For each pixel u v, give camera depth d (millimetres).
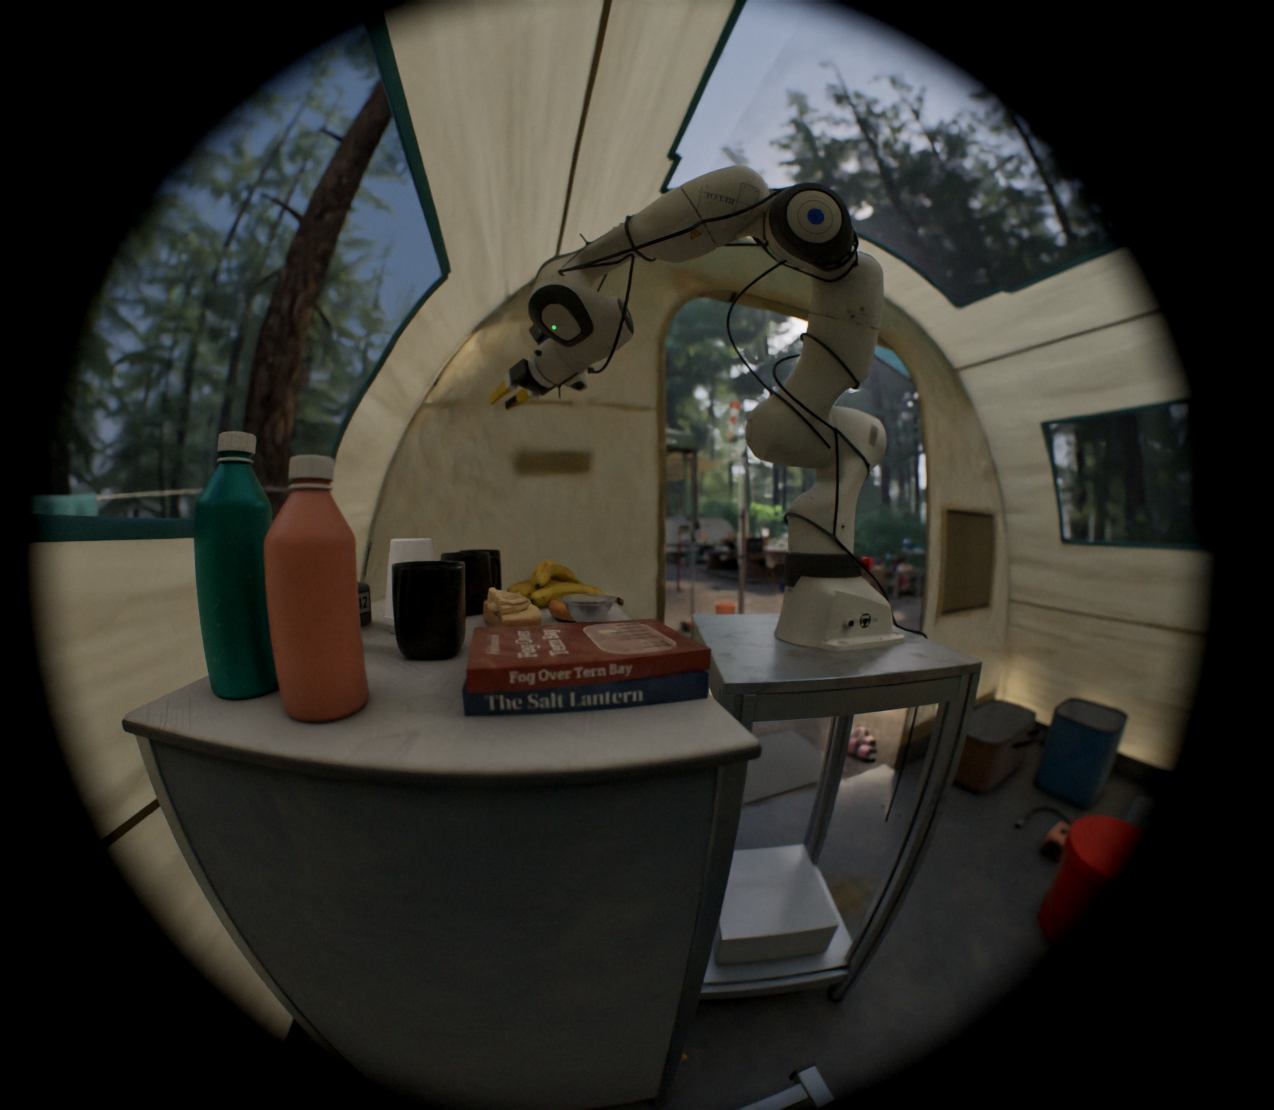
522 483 964
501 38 213
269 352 323
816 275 421
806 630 550
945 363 1266
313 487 223
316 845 181
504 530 965
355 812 187
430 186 381
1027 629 1321
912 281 1012
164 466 223
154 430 199
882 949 542
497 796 205
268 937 168
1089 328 621
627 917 229
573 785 214
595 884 221
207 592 203
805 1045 359
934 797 407
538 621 501
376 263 415
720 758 223
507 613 487
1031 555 1277
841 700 415
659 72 371
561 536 998
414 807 195
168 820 148
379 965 190
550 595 691
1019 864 613
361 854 188
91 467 139
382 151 264
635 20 254
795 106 462
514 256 749
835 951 493
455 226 506
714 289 1036
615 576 1023
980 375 1171
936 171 528
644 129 514
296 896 176
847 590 533
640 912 231
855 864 861
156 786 146
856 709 413
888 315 1181
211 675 206
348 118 193
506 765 202
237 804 167
